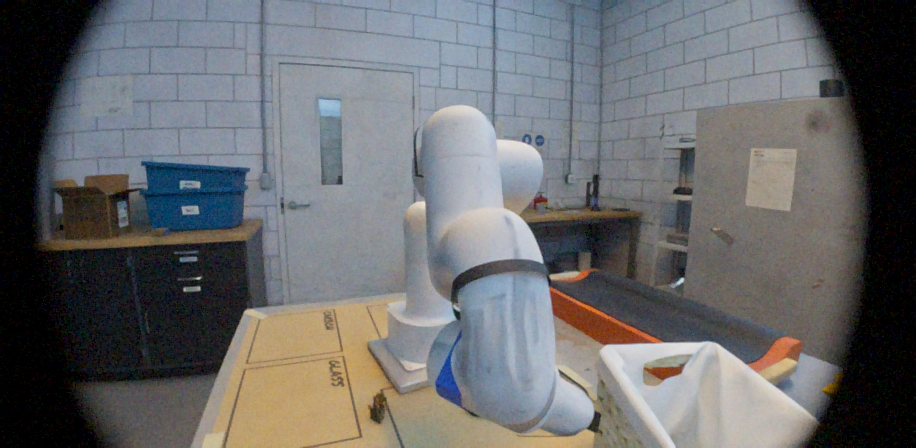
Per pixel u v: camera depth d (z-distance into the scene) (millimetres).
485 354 255
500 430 481
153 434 1535
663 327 712
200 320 2050
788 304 1468
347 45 2830
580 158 3804
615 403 366
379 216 3104
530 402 253
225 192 2199
